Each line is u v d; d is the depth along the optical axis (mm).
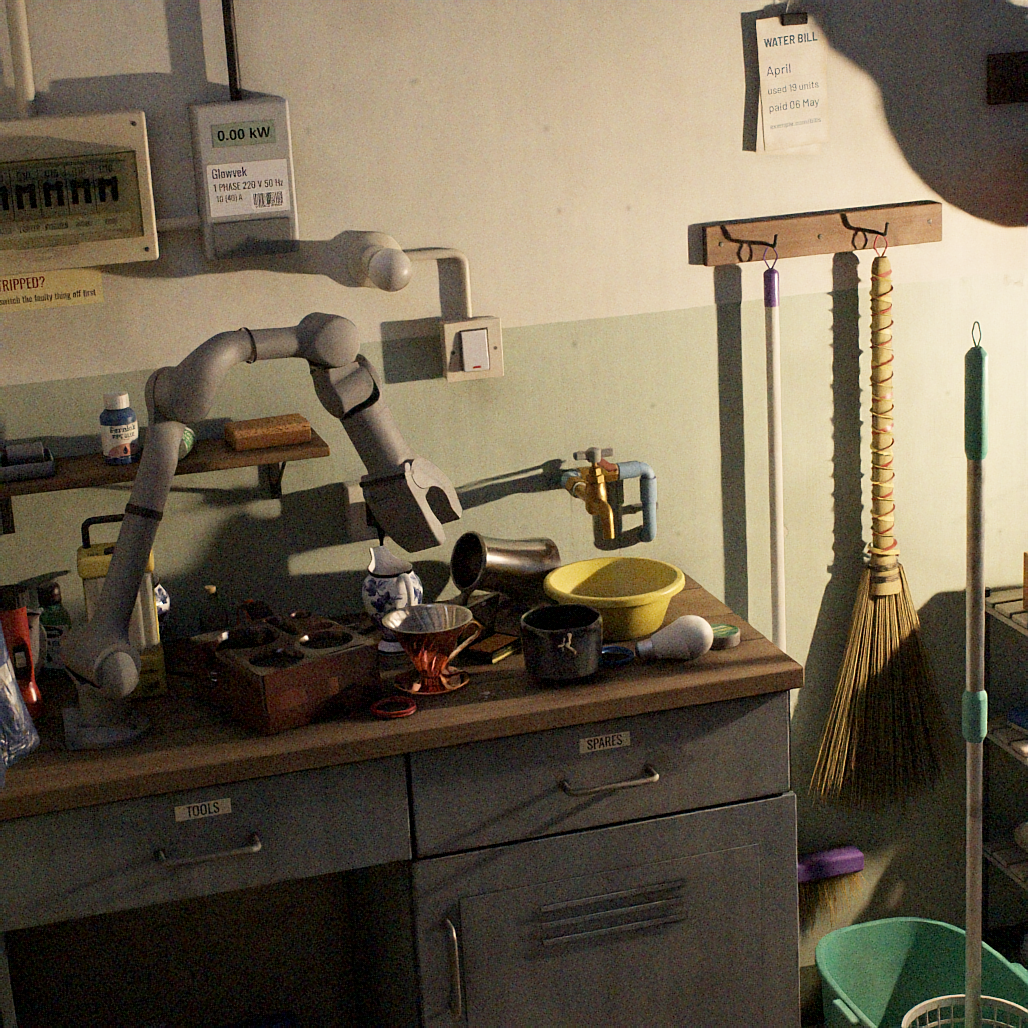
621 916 2915
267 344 2790
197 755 2704
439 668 2884
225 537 3121
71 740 2738
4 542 3030
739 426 3312
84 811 2659
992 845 3588
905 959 3460
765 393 3311
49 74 2888
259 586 3155
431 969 2854
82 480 2908
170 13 2913
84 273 2966
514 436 3210
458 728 2762
